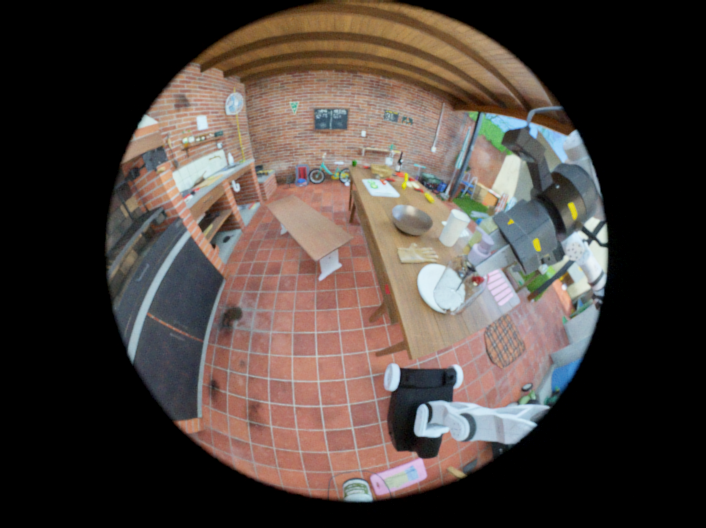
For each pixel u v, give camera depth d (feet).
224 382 1.872
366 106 7.180
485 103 4.444
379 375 2.762
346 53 3.096
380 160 10.474
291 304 3.911
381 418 1.953
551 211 0.232
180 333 1.567
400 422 1.594
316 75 5.018
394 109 7.399
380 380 2.669
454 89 4.339
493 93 2.879
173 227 1.771
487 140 8.566
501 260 0.456
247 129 6.553
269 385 2.229
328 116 7.424
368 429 1.743
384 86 6.043
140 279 0.768
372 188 4.061
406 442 1.201
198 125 2.597
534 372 1.702
